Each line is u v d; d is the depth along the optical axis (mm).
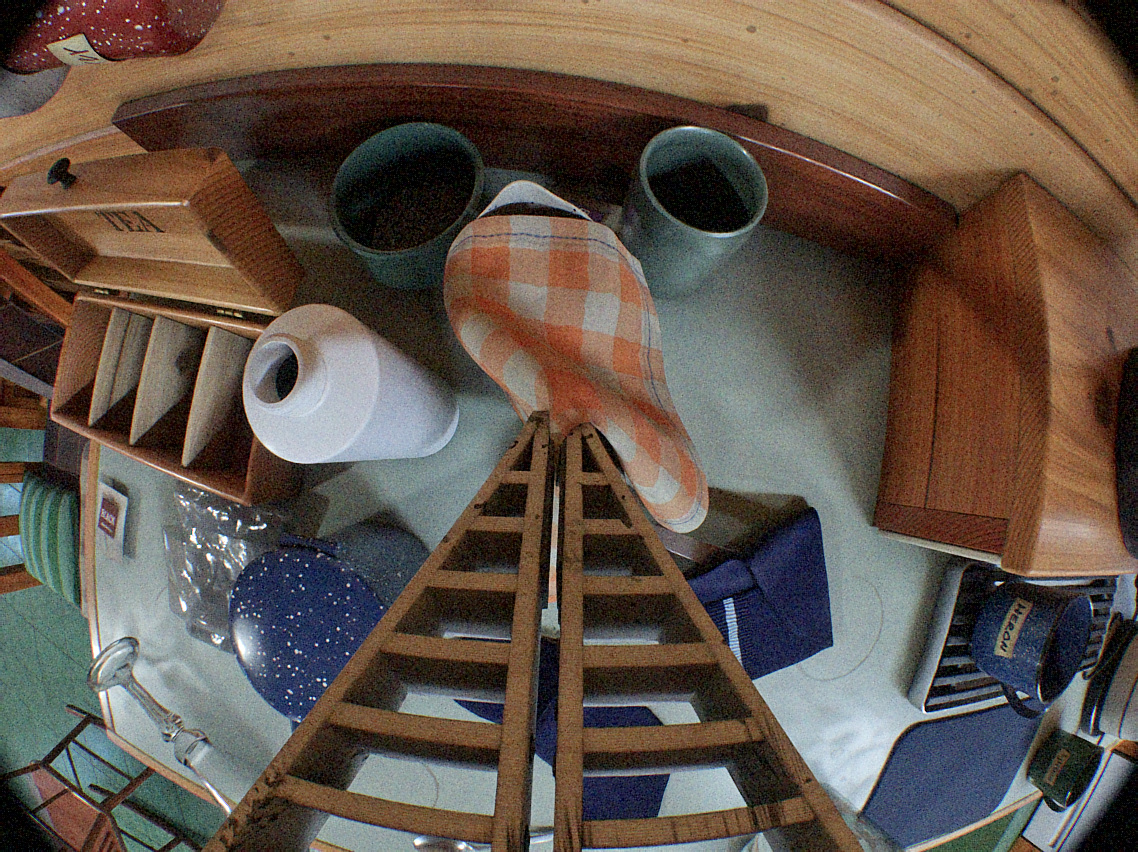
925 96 147
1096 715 259
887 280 295
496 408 279
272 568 169
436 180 271
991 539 173
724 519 280
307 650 165
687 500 144
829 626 269
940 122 157
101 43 66
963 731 272
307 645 166
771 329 289
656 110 206
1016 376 171
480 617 71
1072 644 195
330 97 213
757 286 290
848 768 271
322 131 249
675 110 207
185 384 260
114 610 257
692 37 166
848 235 268
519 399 121
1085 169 122
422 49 195
